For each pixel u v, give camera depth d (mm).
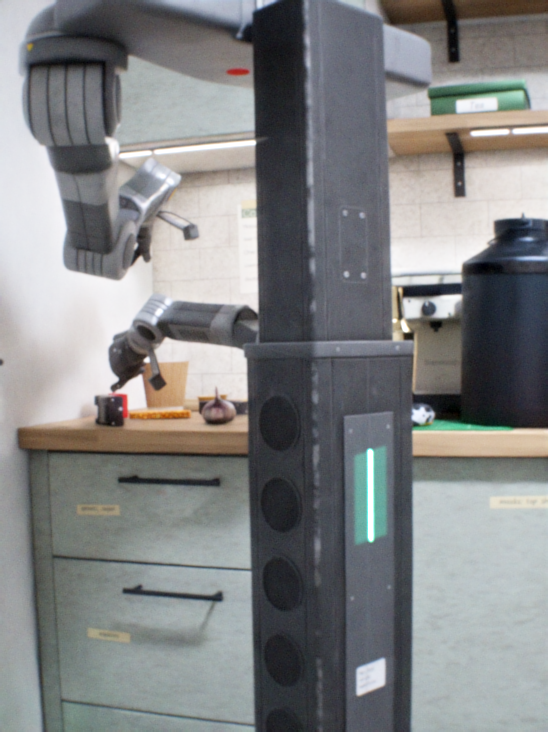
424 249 1947
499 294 1358
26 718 1550
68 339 1748
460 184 1914
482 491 1346
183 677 1502
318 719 910
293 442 925
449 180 1926
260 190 974
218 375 2096
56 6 906
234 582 1469
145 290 2104
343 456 927
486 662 1349
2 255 1522
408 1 1802
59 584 1568
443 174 1930
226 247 2082
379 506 964
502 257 1355
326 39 933
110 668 1543
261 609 972
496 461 1339
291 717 939
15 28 1546
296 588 928
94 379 1852
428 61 1182
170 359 2131
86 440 1520
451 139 1778
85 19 894
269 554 959
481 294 1382
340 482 925
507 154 1887
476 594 1352
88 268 1240
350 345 932
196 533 1487
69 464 1554
